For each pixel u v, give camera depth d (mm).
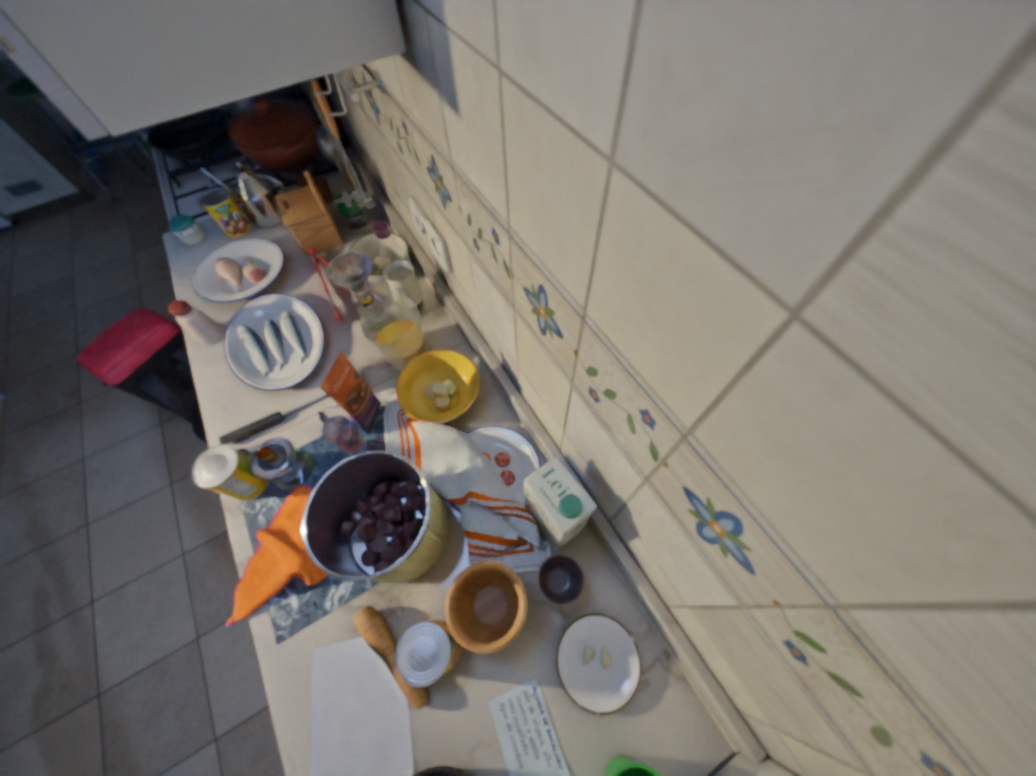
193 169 1284
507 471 766
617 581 680
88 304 2204
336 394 678
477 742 581
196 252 1090
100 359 1353
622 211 271
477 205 509
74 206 2617
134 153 2909
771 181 175
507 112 340
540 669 622
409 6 408
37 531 1614
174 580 1518
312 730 590
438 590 679
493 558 697
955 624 197
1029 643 170
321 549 585
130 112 371
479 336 860
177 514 1638
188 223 1066
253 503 754
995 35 105
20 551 1577
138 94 365
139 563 1549
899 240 144
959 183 124
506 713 596
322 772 567
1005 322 130
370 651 637
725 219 204
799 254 179
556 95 273
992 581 172
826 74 140
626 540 636
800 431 226
